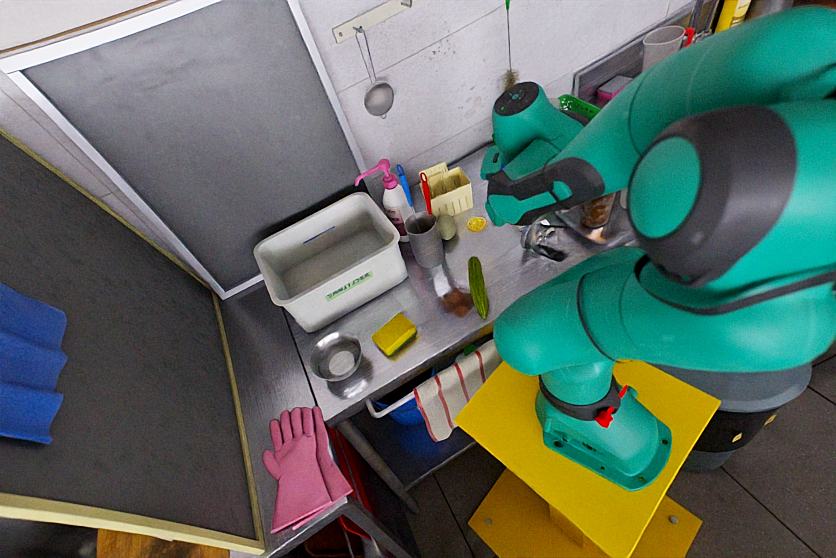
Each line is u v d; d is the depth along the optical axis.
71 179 1.017
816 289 0.341
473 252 1.167
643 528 0.753
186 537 0.689
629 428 0.767
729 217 0.285
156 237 1.198
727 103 0.357
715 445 1.268
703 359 0.384
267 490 0.898
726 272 0.322
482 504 1.538
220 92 1.034
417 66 1.220
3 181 0.834
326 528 1.380
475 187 1.339
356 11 1.079
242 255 1.256
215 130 1.068
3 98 0.932
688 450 0.806
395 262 1.097
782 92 0.342
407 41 1.170
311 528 0.840
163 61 0.971
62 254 0.832
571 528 1.343
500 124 0.698
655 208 0.315
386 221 1.105
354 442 1.095
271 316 1.203
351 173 1.256
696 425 0.827
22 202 0.837
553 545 1.428
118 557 0.916
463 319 1.036
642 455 0.770
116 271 0.942
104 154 1.016
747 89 0.348
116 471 0.647
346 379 1.011
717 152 0.284
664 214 0.311
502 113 0.684
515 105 0.675
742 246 0.297
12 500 0.514
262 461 0.939
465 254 1.170
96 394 0.695
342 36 1.086
